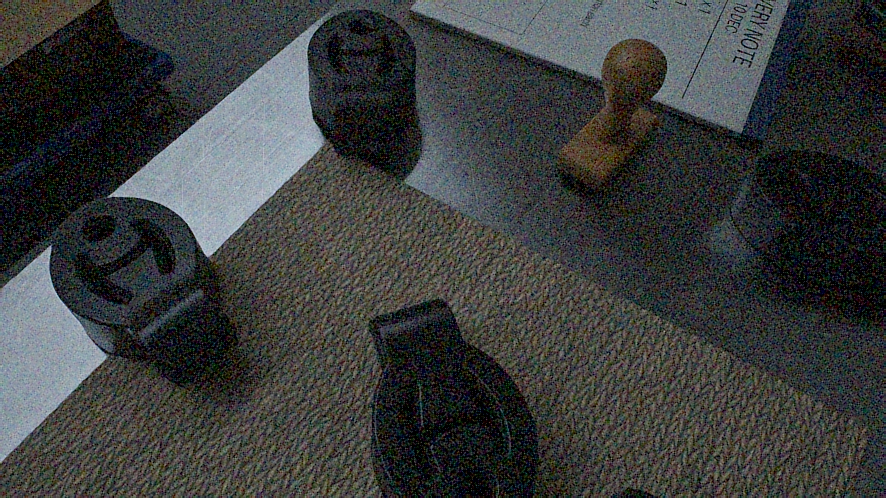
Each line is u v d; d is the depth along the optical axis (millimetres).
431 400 262
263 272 329
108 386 293
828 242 321
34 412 290
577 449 286
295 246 339
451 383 267
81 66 1432
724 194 375
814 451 289
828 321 331
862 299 339
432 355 273
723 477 281
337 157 373
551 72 426
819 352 321
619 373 306
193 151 377
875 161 394
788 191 338
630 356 311
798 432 293
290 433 285
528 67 428
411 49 385
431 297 325
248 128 389
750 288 340
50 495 267
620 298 329
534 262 339
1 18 1172
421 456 282
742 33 448
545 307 324
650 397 300
